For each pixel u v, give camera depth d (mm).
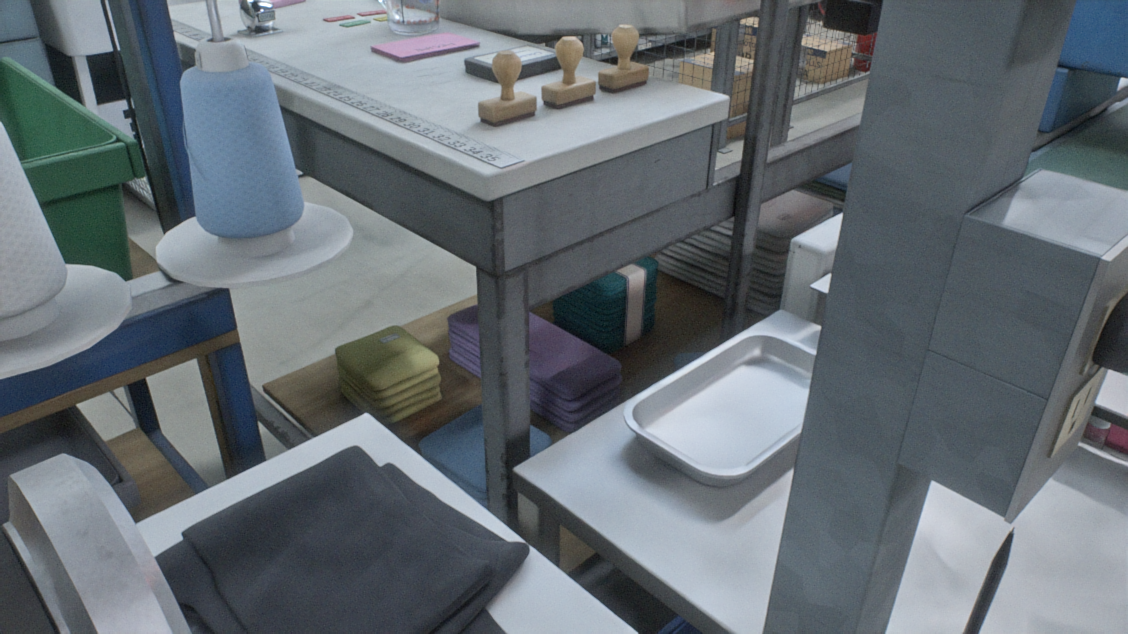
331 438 665
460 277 2491
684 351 1767
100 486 231
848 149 1283
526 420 984
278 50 1164
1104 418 860
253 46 1181
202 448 1829
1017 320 307
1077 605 665
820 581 438
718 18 1061
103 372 1003
